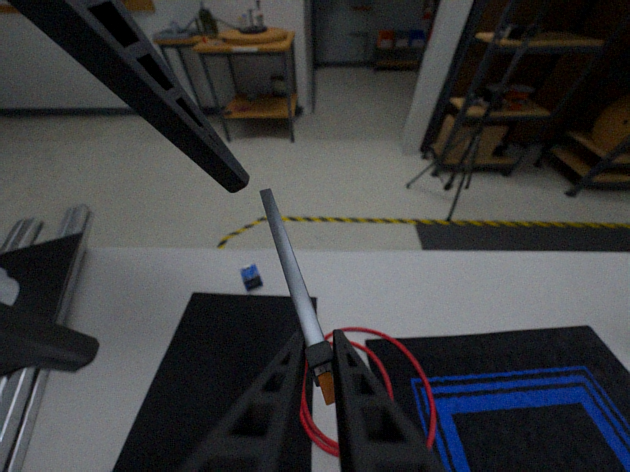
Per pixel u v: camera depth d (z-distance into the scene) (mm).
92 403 343
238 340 399
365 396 52
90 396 349
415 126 1953
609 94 1785
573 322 412
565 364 365
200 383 357
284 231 123
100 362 380
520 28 1247
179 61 2451
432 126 1996
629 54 1408
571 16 1448
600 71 1670
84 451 309
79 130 2639
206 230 1570
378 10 3643
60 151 2322
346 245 1466
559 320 415
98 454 307
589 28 1490
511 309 429
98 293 463
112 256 525
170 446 310
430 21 3723
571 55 1601
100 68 72
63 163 2170
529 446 303
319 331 88
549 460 294
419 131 1986
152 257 521
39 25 69
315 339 86
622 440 305
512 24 1326
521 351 378
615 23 1470
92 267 505
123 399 346
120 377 365
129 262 513
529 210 1655
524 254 512
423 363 369
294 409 57
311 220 1616
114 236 1546
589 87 1751
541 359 370
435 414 321
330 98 3200
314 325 90
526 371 359
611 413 324
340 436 56
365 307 436
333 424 323
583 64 1640
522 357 372
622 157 1541
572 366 363
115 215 1683
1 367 336
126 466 298
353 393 52
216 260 513
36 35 2305
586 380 350
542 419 321
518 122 1964
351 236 1516
